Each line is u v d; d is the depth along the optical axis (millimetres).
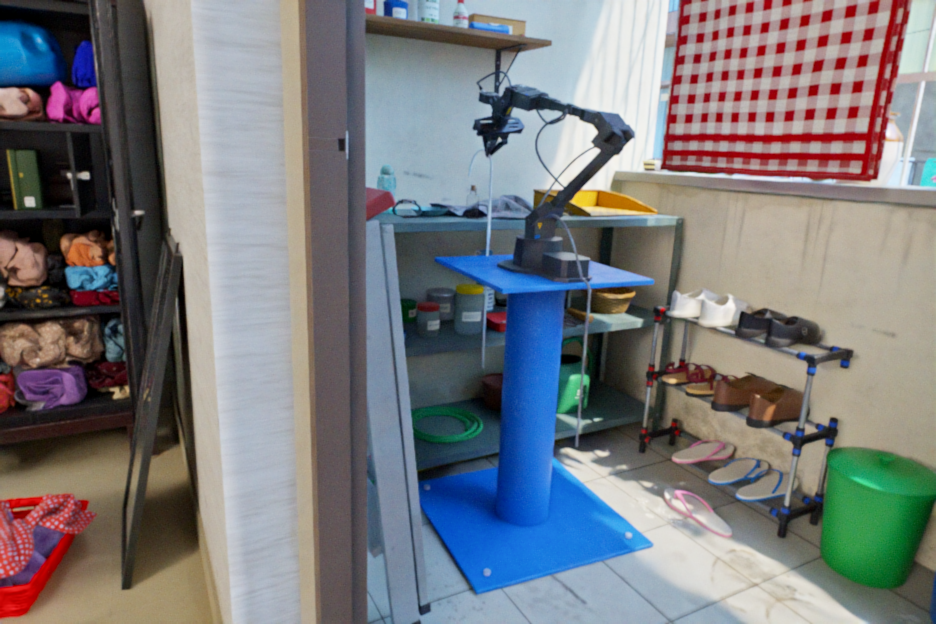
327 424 1013
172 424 2380
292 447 1037
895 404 1730
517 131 1751
